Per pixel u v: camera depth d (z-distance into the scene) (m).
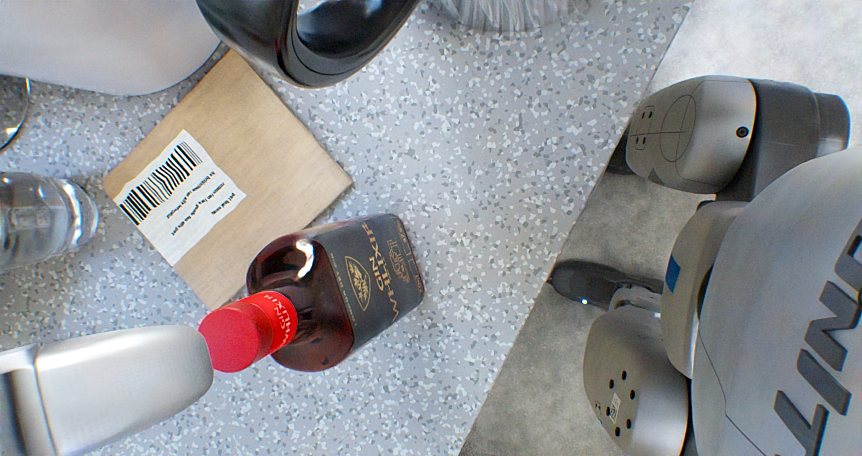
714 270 0.403
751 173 0.528
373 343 0.393
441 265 0.382
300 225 0.390
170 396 0.158
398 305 0.325
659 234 1.240
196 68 0.391
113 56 0.332
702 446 0.347
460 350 0.384
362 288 0.289
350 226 0.306
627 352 0.623
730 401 0.259
